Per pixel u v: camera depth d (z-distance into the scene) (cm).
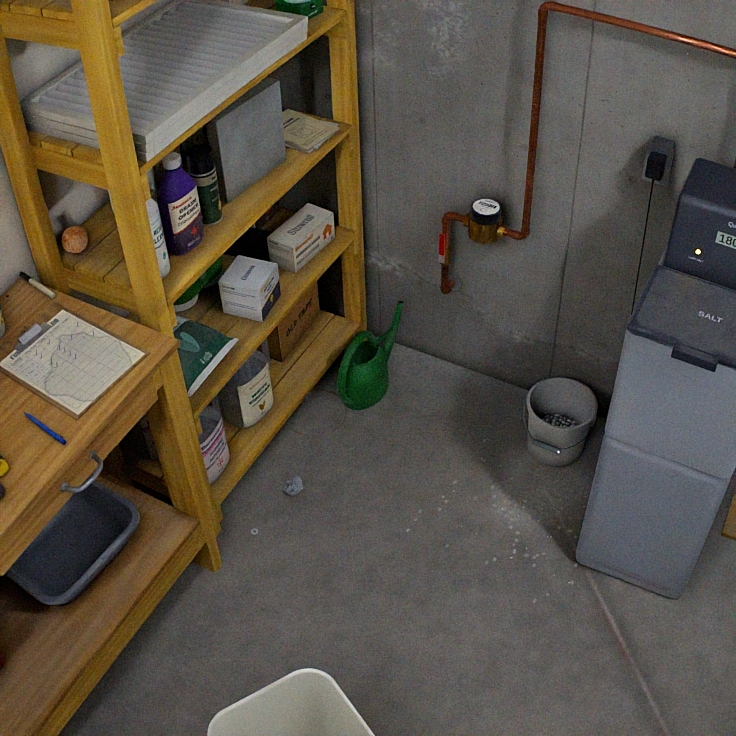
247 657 246.1
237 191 240.3
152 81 203.1
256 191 242.6
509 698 236.5
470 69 243.5
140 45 217.8
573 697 235.9
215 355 247.4
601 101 230.9
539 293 283.4
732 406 199.3
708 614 251.5
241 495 284.5
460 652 246.6
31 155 201.4
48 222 214.7
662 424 213.2
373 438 299.7
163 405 216.1
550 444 282.5
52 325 208.0
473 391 313.0
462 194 273.0
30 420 188.3
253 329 262.0
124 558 237.2
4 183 205.4
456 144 262.2
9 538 172.7
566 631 250.1
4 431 186.2
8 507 172.6
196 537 247.5
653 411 212.0
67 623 223.2
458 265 292.0
